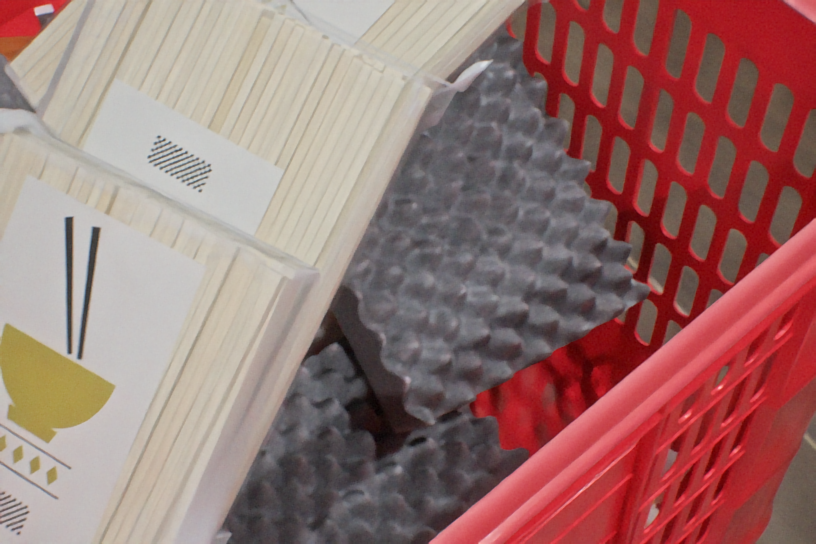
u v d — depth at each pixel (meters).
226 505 0.611
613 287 0.733
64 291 0.591
